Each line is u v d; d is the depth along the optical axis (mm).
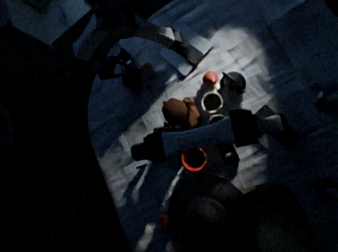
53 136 2151
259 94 843
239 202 667
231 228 656
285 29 825
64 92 2017
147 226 968
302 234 476
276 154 793
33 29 1349
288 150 790
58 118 2197
